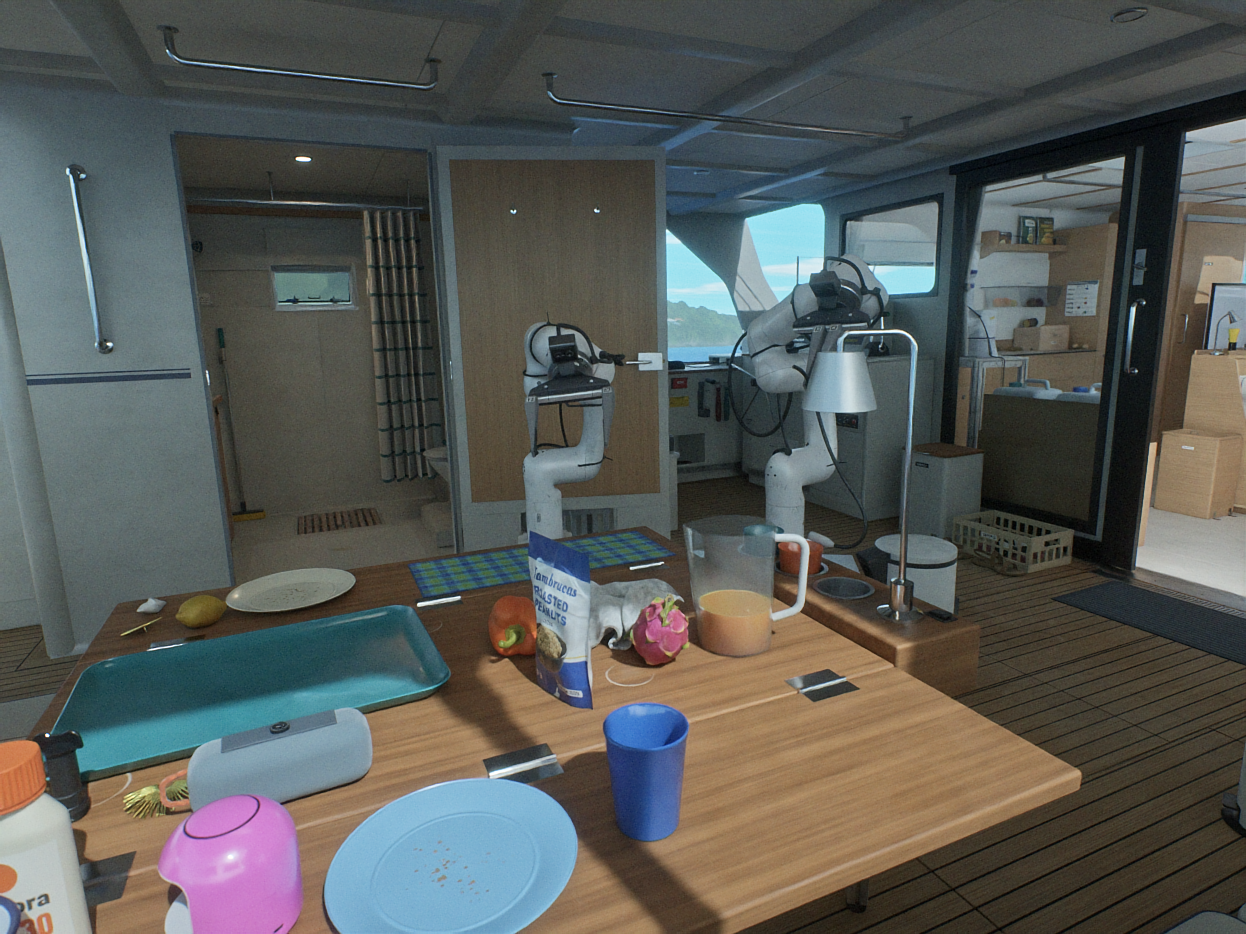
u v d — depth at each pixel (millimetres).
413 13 1947
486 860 598
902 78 2584
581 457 1574
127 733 808
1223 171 4425
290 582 1275
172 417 2753
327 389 4766
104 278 2597
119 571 2766
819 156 3885
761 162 3998
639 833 622
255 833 514
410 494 5100
